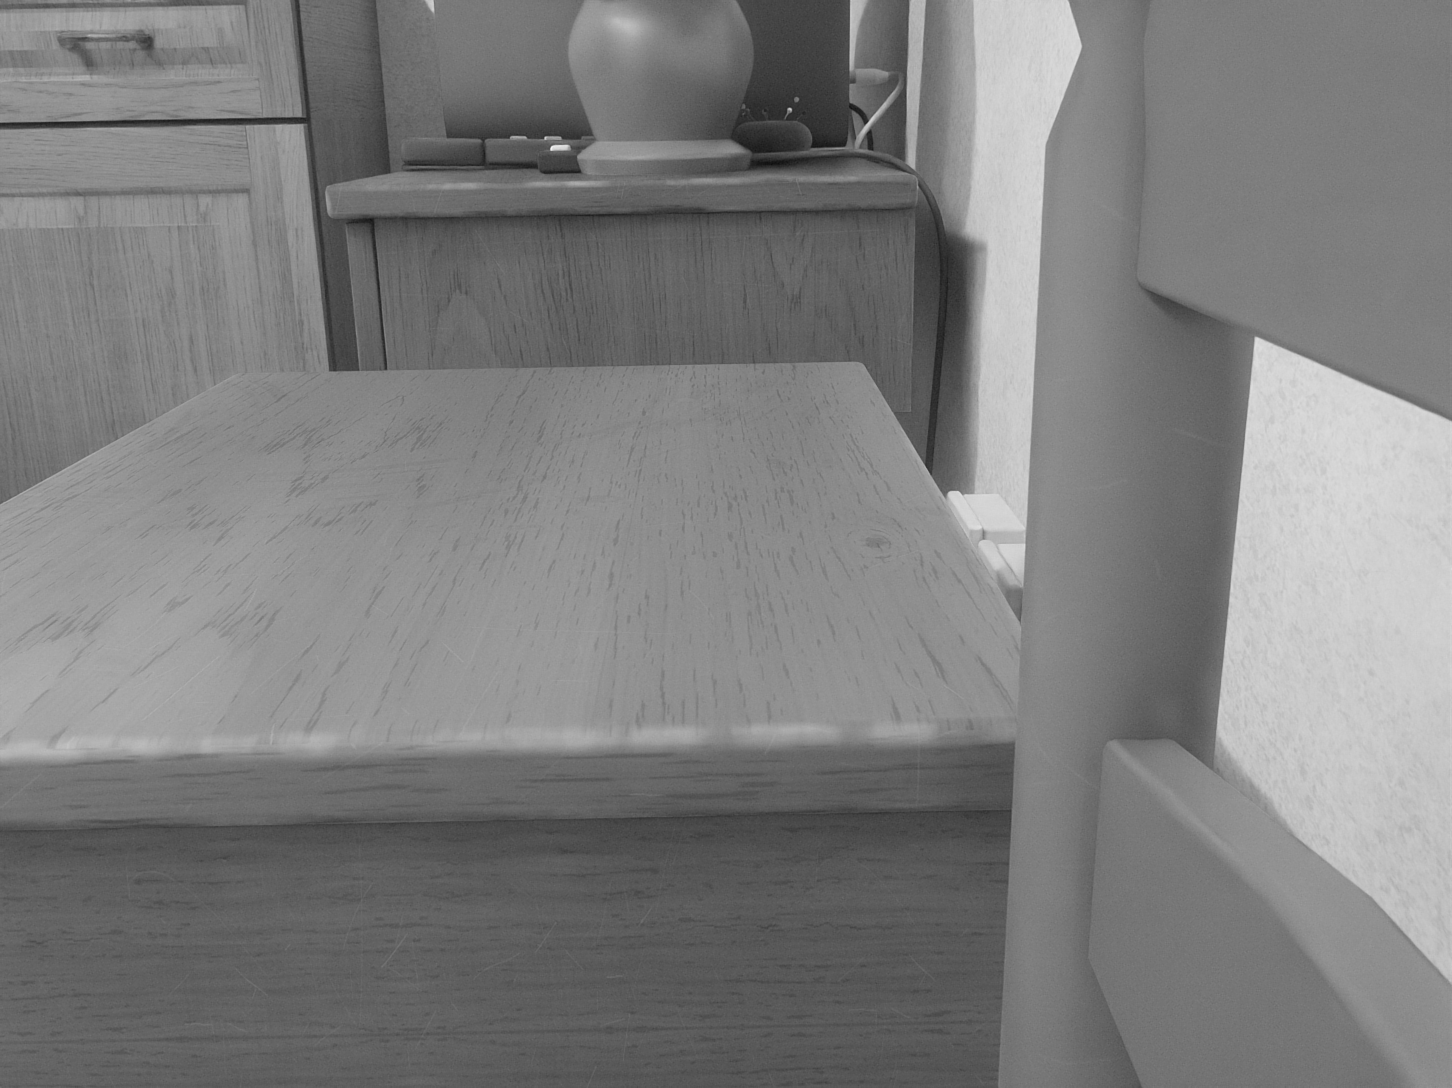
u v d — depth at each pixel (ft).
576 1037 1.053
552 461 1.696
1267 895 0.528
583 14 3.265
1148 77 0.660
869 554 1.321
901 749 0.955
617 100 3.254
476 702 1.003
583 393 2.106
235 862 1.005
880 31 5.099
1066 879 0.795
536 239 3.124
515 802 0.963
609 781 0.959
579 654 1.089
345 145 6.210
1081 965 0.805
